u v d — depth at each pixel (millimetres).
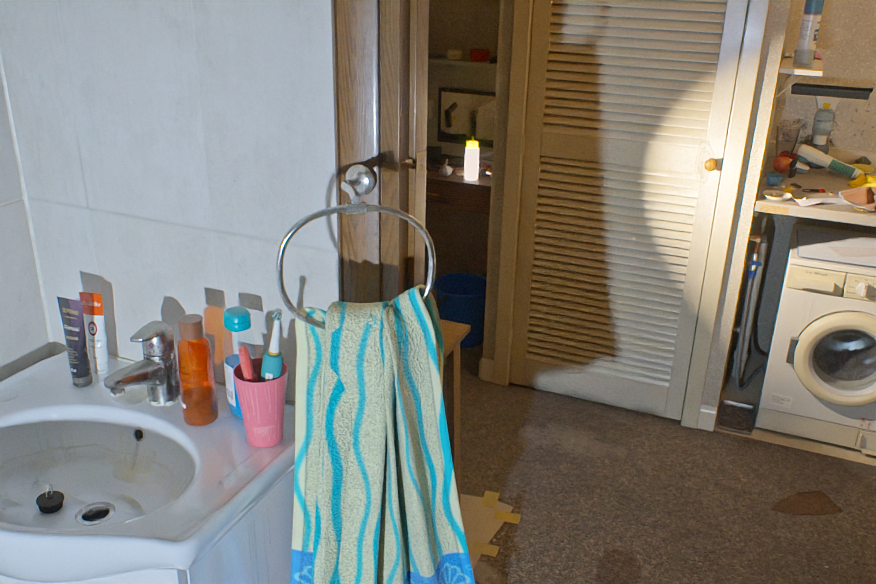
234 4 1228
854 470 2896
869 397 2867
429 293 1163
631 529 2571
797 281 2833
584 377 3250
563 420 3156
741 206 2789
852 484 2819
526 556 2446
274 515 1364
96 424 1446
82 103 1414
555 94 2899
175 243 1444
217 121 1316
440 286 3766
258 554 1338
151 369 1398
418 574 1317
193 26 1271
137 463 1424
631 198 2923
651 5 2672
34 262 1598
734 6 2574
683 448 2998
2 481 1376
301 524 1295
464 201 3545
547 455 2936
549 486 2767
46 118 1459
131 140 1400
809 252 2882
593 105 2864
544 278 3172
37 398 1461
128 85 1361
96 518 1377
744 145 2692
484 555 2445
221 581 1250
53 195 1521
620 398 3221
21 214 1550
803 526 2605
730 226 2802
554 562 2425
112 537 1117
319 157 1265
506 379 3376
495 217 3163
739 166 2721
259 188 1331
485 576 2364
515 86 2922
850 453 2994
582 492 2741
